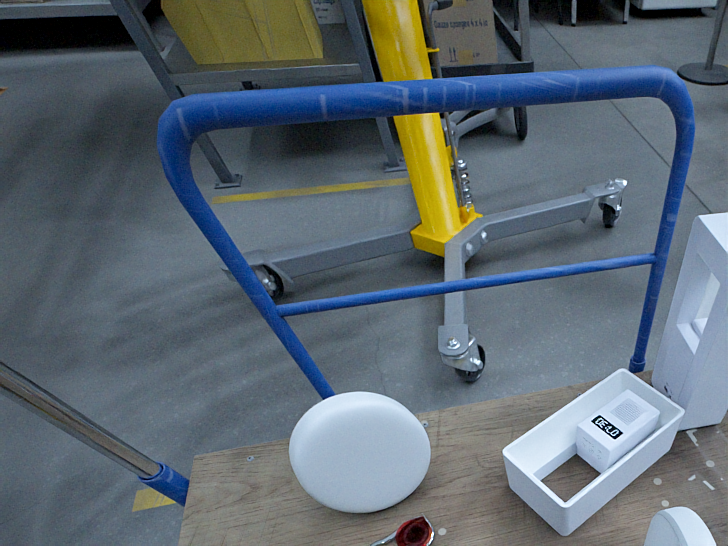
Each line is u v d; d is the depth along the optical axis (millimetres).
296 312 422
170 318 953
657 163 1414
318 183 1288
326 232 1150
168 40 1941
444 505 502
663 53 2019
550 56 1956
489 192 1285
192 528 478
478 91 317
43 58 1782
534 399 592
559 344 940
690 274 446
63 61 1770
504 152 1429
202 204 331
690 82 1823
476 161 1389
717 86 1806
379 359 902
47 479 730
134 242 1103
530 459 487
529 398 593
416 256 1102
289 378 867
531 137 1496
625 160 1420
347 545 472
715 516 503
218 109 288
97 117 1494
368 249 972
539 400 591
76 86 1634
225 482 511
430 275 1061
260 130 1471
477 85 315
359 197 1251
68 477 733
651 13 2383
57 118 1481
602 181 1339
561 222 1090
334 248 939
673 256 1131
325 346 919
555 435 498
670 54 2013
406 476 469
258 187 1267
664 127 1569
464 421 569
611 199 1098
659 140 1509
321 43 1181
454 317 822
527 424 569
